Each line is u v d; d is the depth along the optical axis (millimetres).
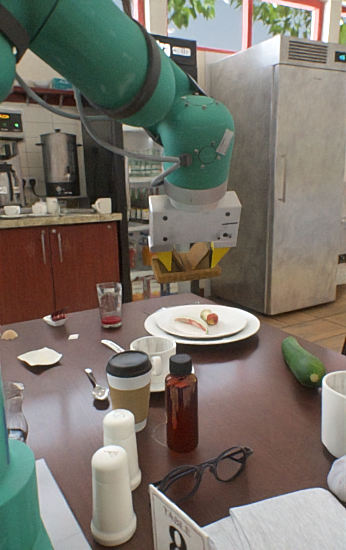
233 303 3760
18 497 385
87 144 3031
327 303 3699
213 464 546
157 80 394
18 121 2510
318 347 900
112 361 607
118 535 431
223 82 3417
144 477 526
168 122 461
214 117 443
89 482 521
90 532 449
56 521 447
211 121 442
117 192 2683
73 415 666
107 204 2627
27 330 1049
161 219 526
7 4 331
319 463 544
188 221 534
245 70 3177
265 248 3232
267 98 3020
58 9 347
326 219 3388
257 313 3473
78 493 504
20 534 392
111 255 2714
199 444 586
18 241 2422
